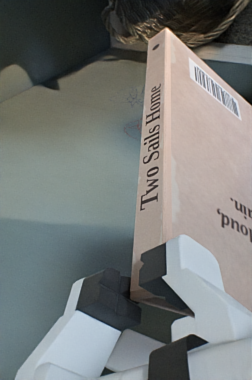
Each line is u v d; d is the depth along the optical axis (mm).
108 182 628
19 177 642
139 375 63
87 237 523
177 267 92
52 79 1010
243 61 1089
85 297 110
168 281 90
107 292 109
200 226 137
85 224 544
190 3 1150
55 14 938
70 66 1078
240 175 191
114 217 556
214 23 1063
